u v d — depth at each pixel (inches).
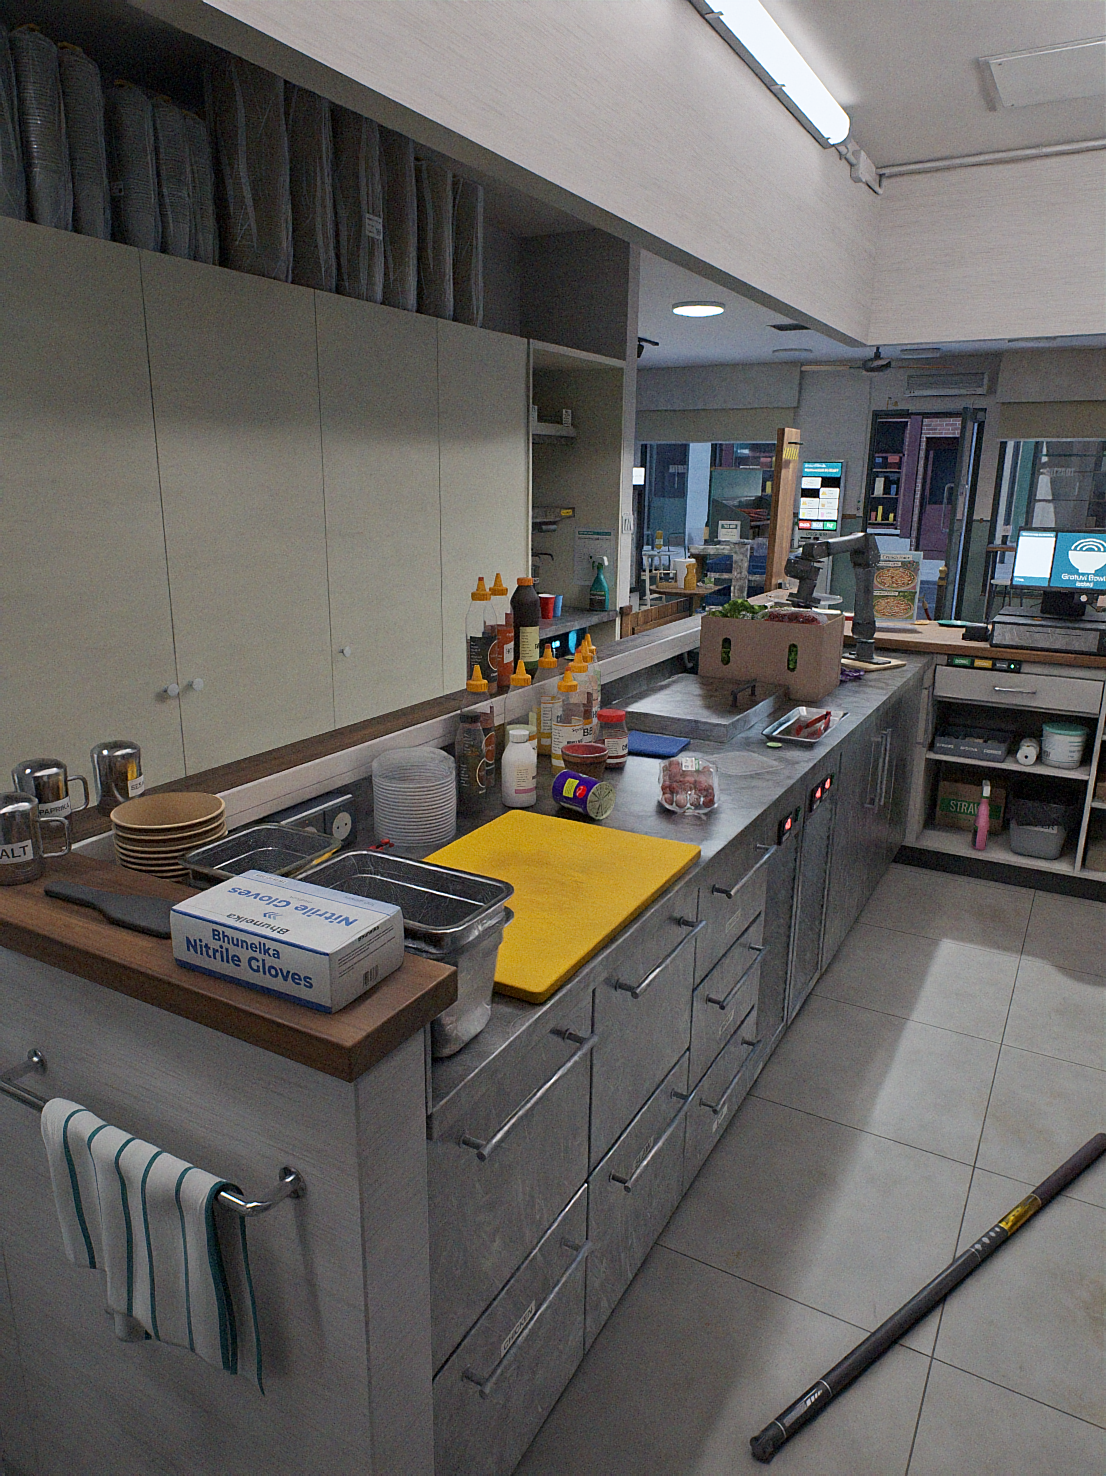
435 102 57.60
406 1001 38.41
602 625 198.14
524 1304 54.89
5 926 45.08
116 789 57.75
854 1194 87.68
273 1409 44.53
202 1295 39.97
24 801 48.40
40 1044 47.45
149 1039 42.83
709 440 417.18
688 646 129.70
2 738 88.42
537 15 65.24
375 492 127.77
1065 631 140.69
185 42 104.25
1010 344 321.64
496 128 63.07
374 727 79.26
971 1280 78.45
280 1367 43.50
